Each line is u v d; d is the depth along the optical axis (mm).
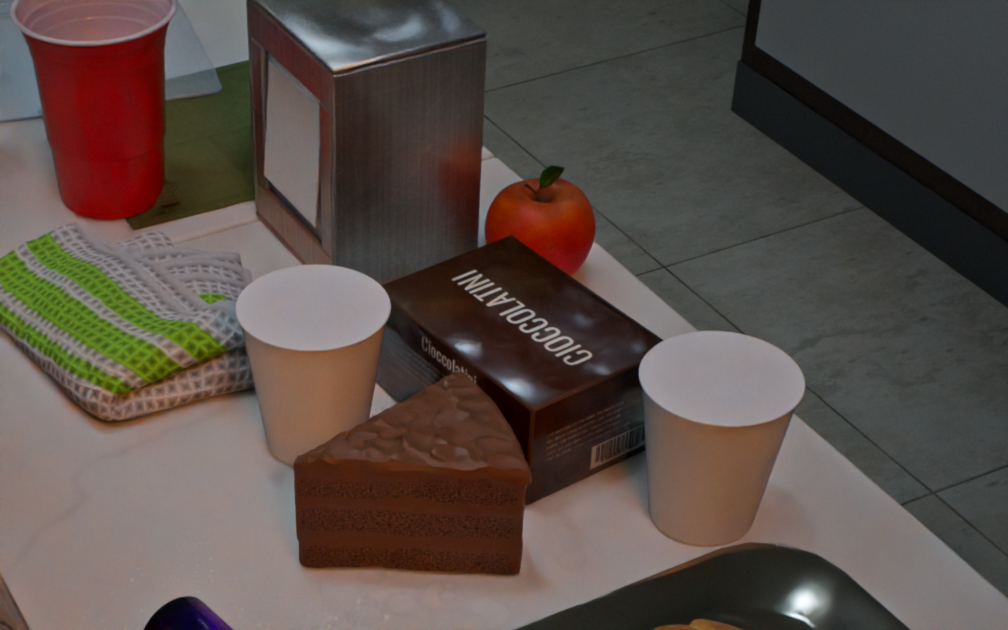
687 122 3113
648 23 3386
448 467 850
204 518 926
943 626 862
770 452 866
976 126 2641
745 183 2964
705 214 2897
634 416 938
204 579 893
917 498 2383
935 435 2478
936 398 2538
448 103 1017
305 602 880
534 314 948
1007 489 2393
